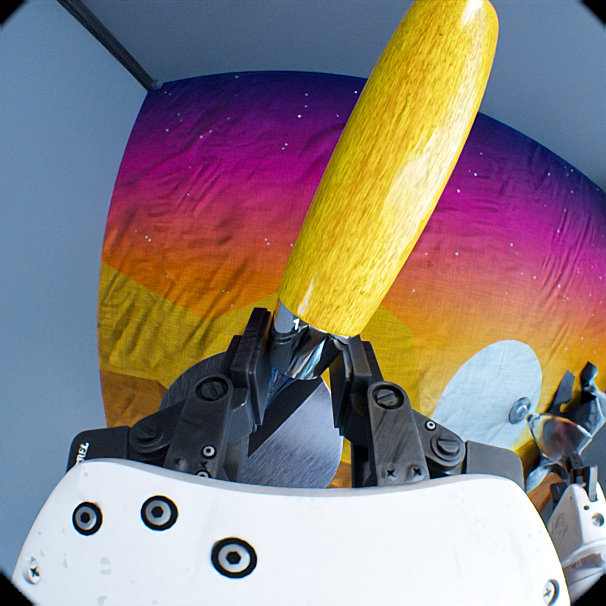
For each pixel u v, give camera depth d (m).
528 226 0.341
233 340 0.090
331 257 0.059
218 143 0.368
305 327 0.068
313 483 0.124
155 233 0.386
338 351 0.075
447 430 0.055
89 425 0.370
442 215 0.354
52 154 0.217
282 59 0.319
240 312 0.385
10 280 0.196
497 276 0.354
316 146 0.359
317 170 0.362
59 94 0.174
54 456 0.254
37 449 0.218
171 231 0.384
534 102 0.228
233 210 0.375
